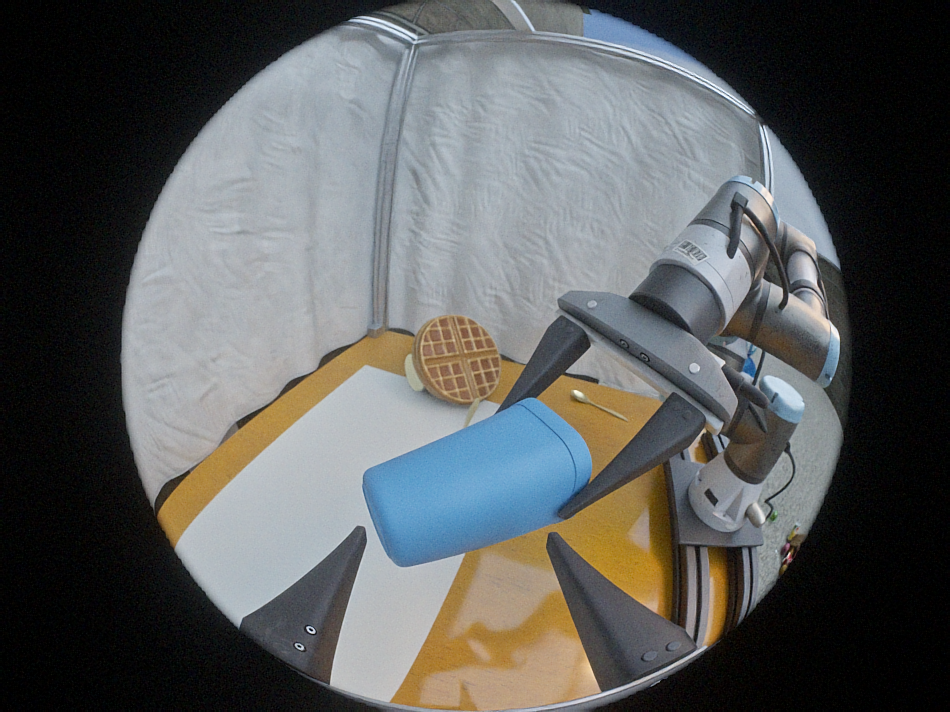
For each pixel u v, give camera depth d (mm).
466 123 636
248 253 427
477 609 305
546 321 769
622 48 407
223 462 404
